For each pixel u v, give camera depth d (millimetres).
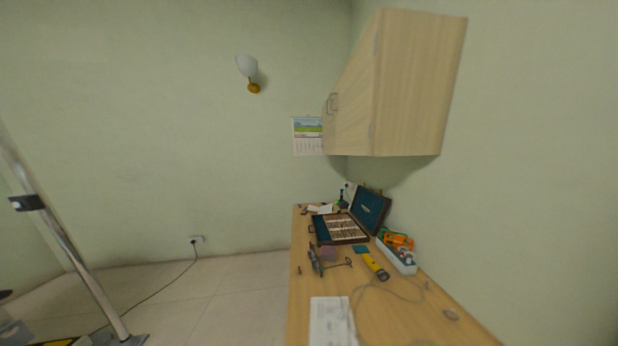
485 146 377
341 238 791
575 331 268
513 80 322
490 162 369
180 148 1188
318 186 1454
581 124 249
